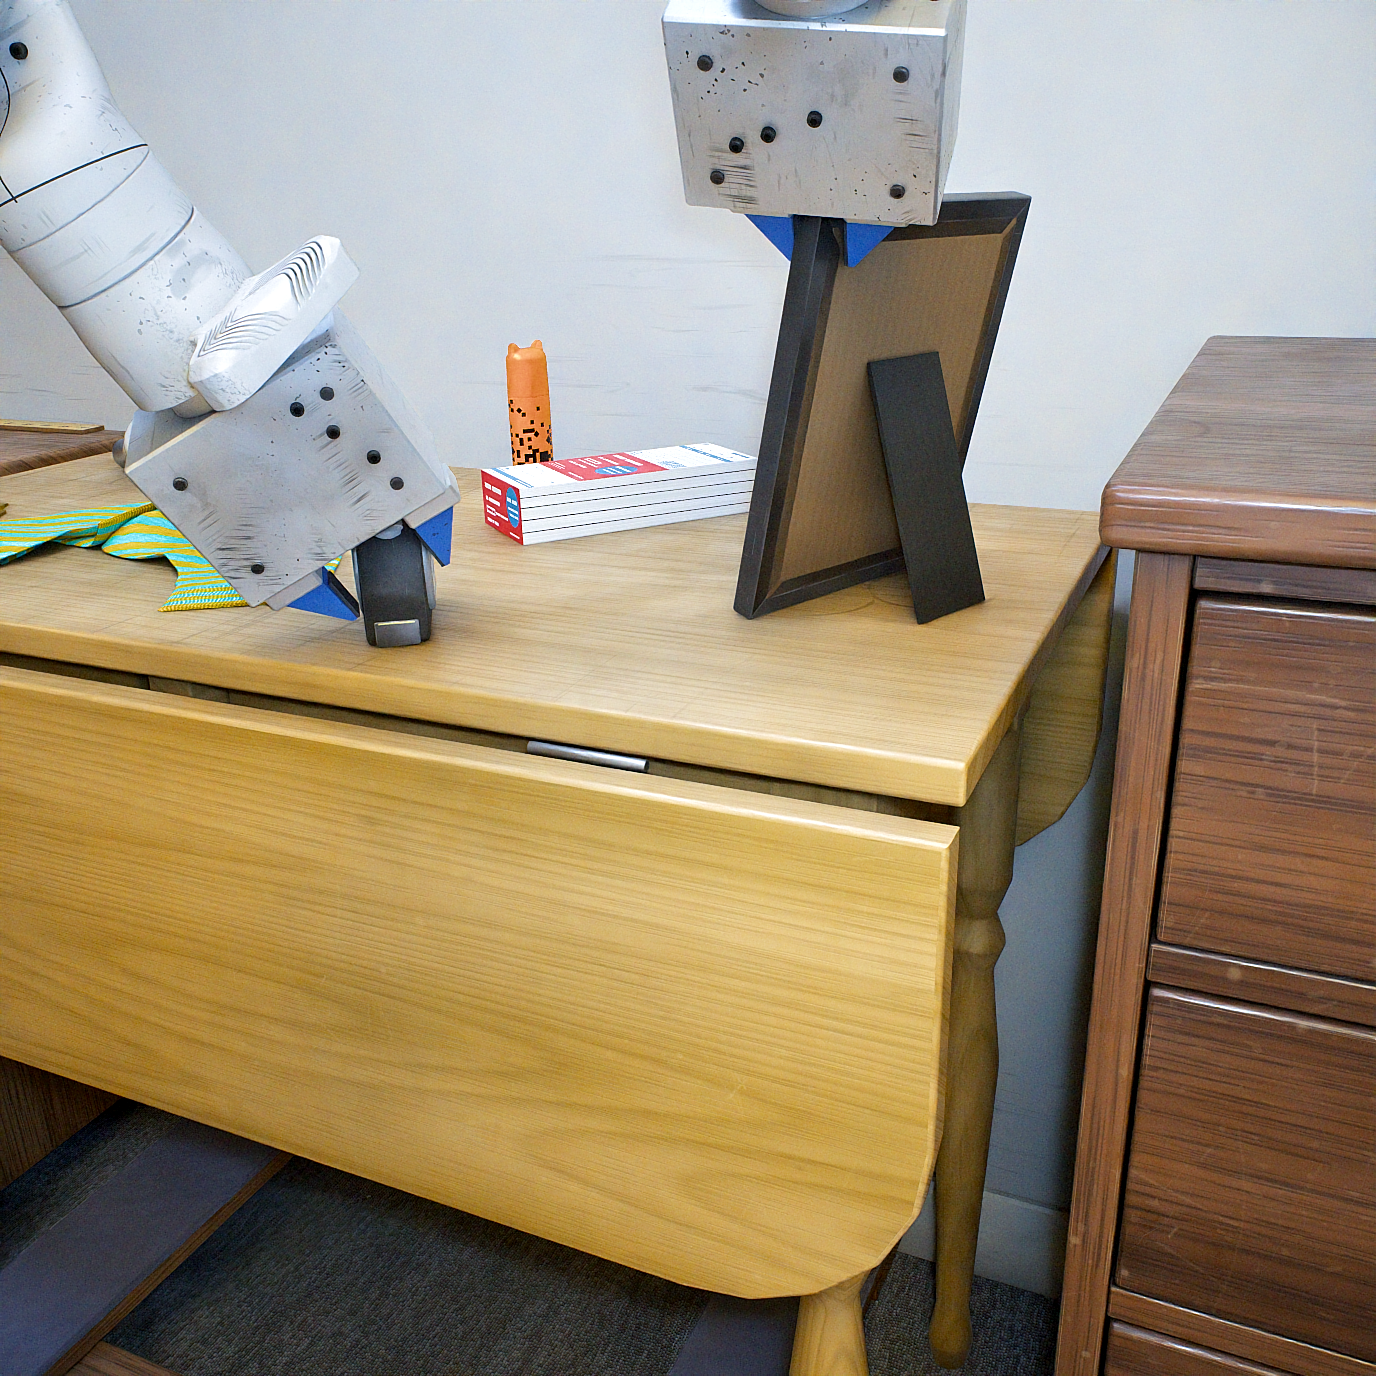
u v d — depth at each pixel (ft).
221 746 2.119
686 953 1.864
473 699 1.969
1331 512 1.391
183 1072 2.467
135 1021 2.476
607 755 1.892
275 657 2.132
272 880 2.178
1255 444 1.655
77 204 1.605
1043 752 3.201
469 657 2.108
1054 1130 3.748
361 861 2.075
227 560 1.952
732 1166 1.966
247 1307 3.961
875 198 1.766
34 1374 3.196
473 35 3.353
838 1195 1.899
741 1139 1.940
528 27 3.285
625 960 1.916
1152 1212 1.846
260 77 3.655
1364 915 1.580
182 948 2.340
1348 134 2.650
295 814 2.101
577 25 3.231
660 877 1.836
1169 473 1.506
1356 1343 1.782
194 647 2.192
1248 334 2.848
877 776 1.728
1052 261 2.963
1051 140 2.879
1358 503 1.380
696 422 3.461
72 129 1.587
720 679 1.984
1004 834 3.054
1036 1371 3.676
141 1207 3.715
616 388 3.525
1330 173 2.685
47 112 1.591
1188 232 2.829
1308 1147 1.713
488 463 3.776
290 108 3.649
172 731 2.155
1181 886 1.664
